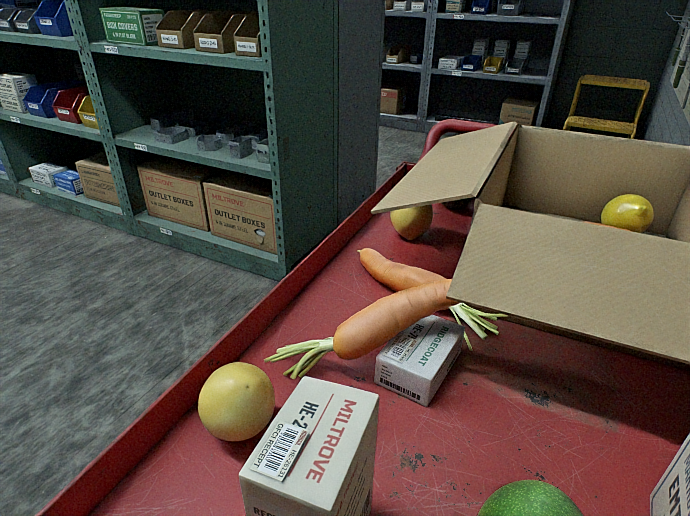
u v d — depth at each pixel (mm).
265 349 473
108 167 2270
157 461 364
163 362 1563
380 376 427
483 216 445
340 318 517
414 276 527
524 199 737
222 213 2006
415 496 342
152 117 2222
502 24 3594
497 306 382
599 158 662
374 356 466
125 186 2150
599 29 3342
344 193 2241
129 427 346
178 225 2188
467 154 606
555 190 710
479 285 397
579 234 415
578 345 483
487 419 402
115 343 1640
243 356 464
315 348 433
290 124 1676
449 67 3532
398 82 4186
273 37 1463
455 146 670
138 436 355
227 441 380
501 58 3504
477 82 3877
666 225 667
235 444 378
